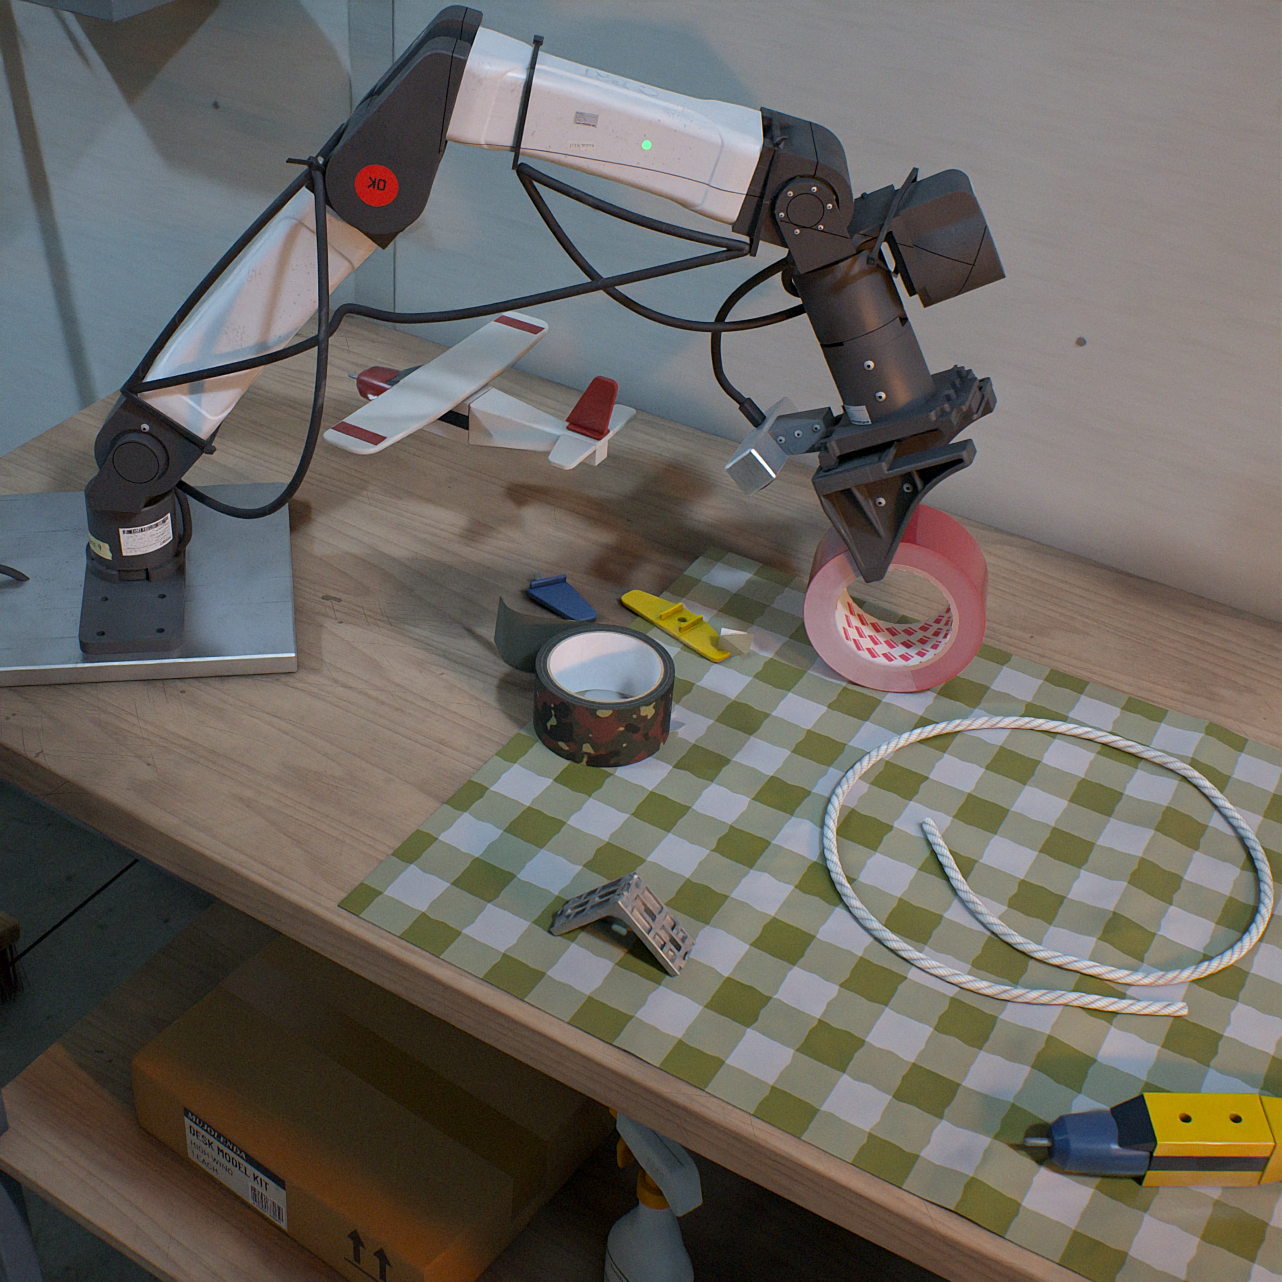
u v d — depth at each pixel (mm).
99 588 1261
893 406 1111
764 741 1165
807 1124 905
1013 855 1074
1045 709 1194
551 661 1167
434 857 1073
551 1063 969
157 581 1269
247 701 1198
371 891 1048
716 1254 1511
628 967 998
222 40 1635
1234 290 1200
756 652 1246
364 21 1531
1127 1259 831
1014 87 1231
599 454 1265
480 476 1444
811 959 1003
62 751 1152
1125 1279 822
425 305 1630
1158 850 1072
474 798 1118
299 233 1118
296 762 1146
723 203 1068
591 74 1071
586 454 1243
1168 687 1216
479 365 1338
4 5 1783
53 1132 1613
